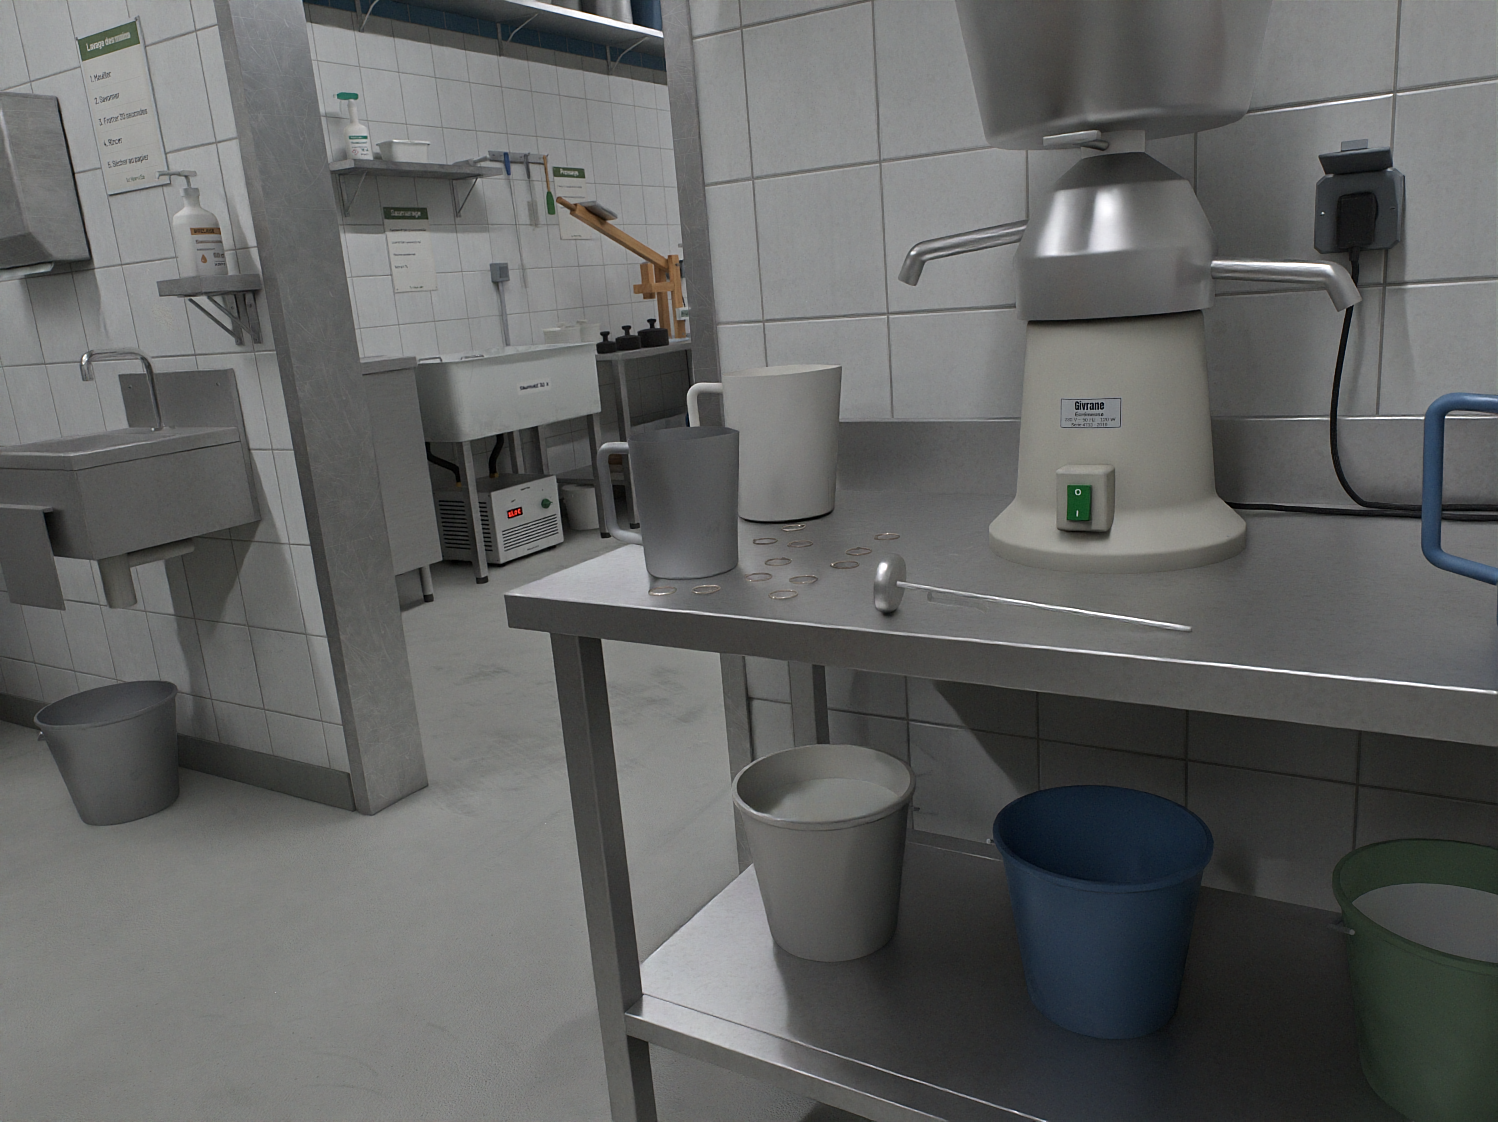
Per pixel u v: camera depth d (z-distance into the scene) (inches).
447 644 143.74
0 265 99.00
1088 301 41.75
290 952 76.73
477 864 86.70
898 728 67.47
